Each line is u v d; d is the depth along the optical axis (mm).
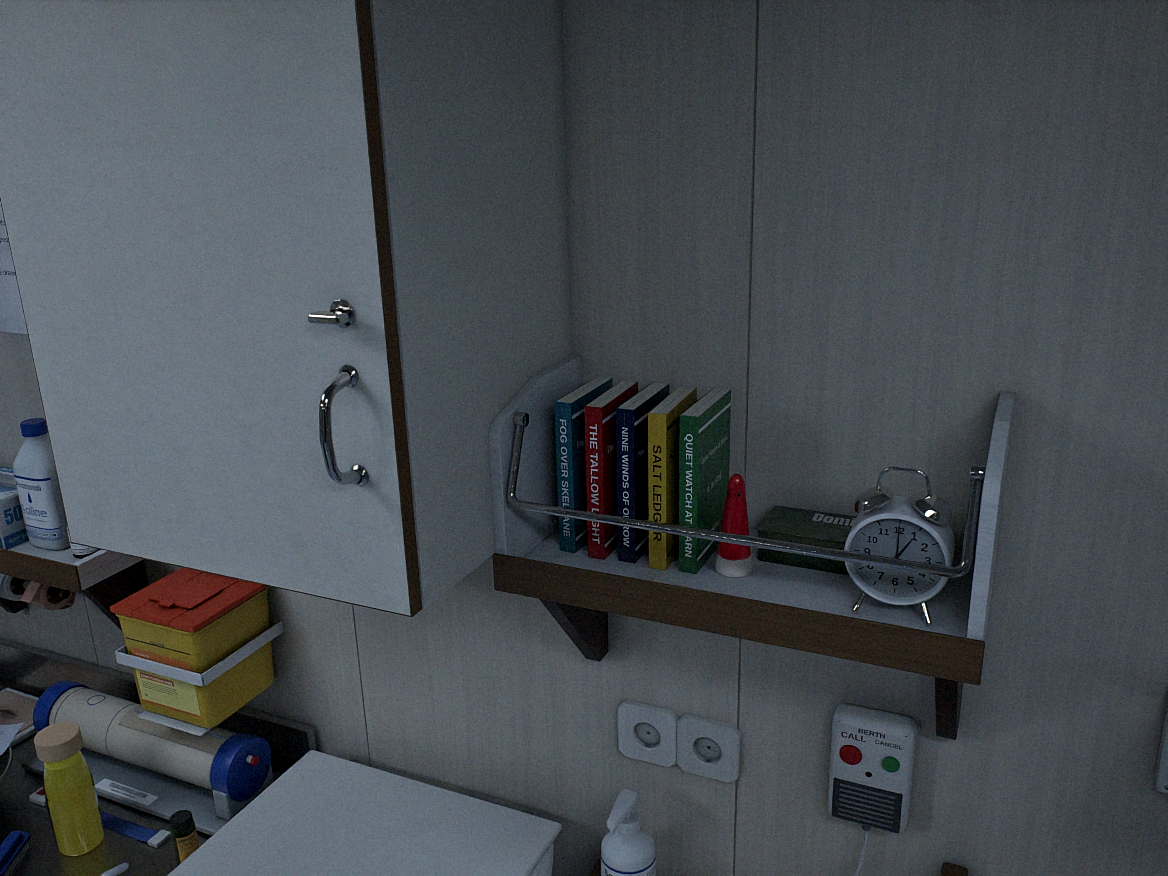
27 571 1539
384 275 858
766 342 1113
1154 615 1028
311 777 1506
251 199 888
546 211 1117
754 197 1071
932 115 974
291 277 896
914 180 999
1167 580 1012
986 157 966
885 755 1163
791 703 1239
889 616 980
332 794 1468
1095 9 893
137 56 893
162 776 1638
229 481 1007
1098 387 985
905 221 1014
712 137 1070
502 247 1036
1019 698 1115
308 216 867
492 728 1463
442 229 930
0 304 1635
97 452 1079
